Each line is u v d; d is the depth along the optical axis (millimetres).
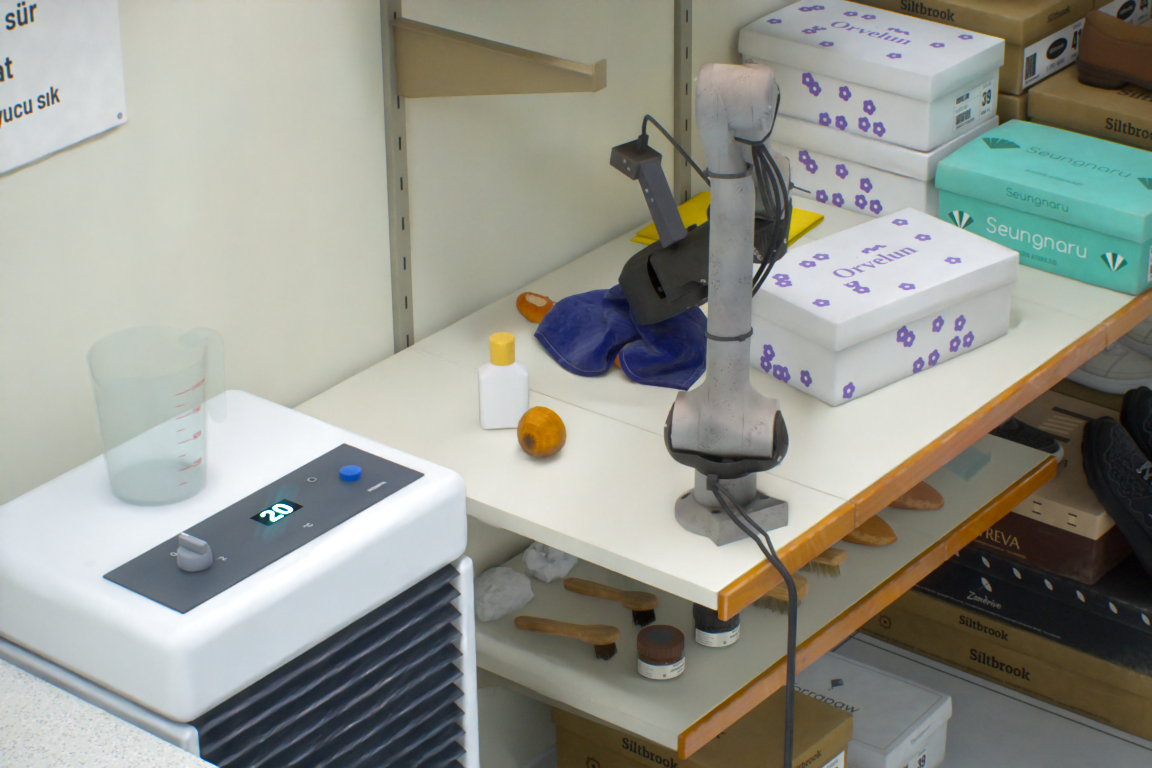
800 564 2898
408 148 3238
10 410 2839
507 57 3047
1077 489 3937
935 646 4148
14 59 2706
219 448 2852
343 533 2693
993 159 3536
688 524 2909
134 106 2864
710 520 2890
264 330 3122
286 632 2636
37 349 2847
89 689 2633
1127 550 3993
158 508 2739
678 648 3324
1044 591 3973
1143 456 3886
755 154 2799
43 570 2634
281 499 2747
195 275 3007
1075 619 3961
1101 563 3930
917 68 3536
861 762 3779
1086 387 4226
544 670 3365
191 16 2894
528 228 3467
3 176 2744
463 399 3192
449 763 2916
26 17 2703
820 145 3660
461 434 3114
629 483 3007
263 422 2903
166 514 2728
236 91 2980
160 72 2881
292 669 2673
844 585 3537
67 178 2815
